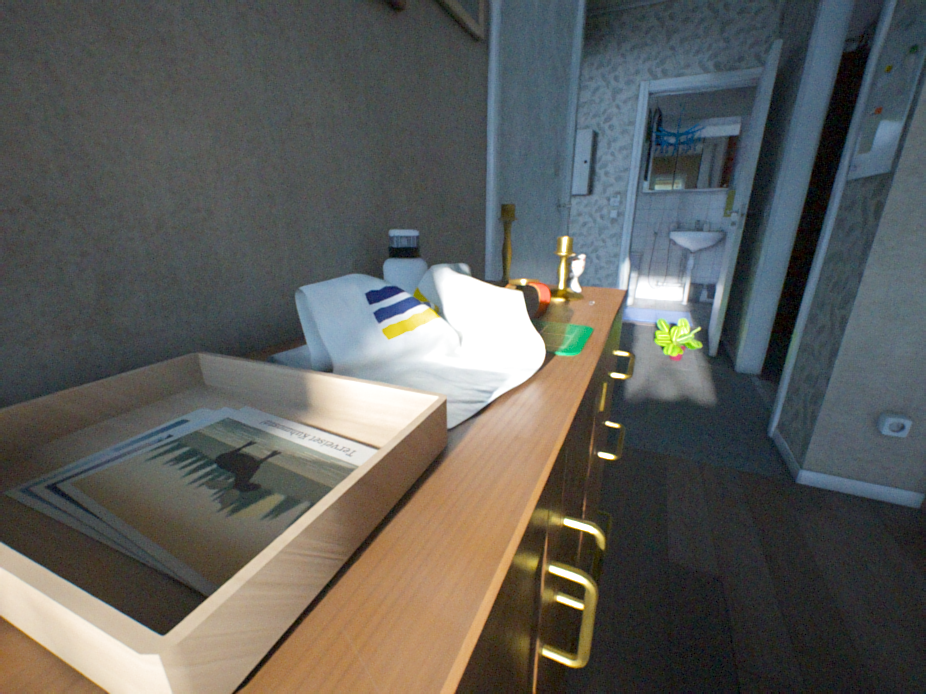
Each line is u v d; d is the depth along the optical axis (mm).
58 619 116
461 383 347
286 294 469
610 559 1152
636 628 957
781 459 1642
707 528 1270
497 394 317
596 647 914
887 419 1296
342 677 126
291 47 432
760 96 2508
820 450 1436
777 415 1774
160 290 347
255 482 208
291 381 289
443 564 167
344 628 141
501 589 163
